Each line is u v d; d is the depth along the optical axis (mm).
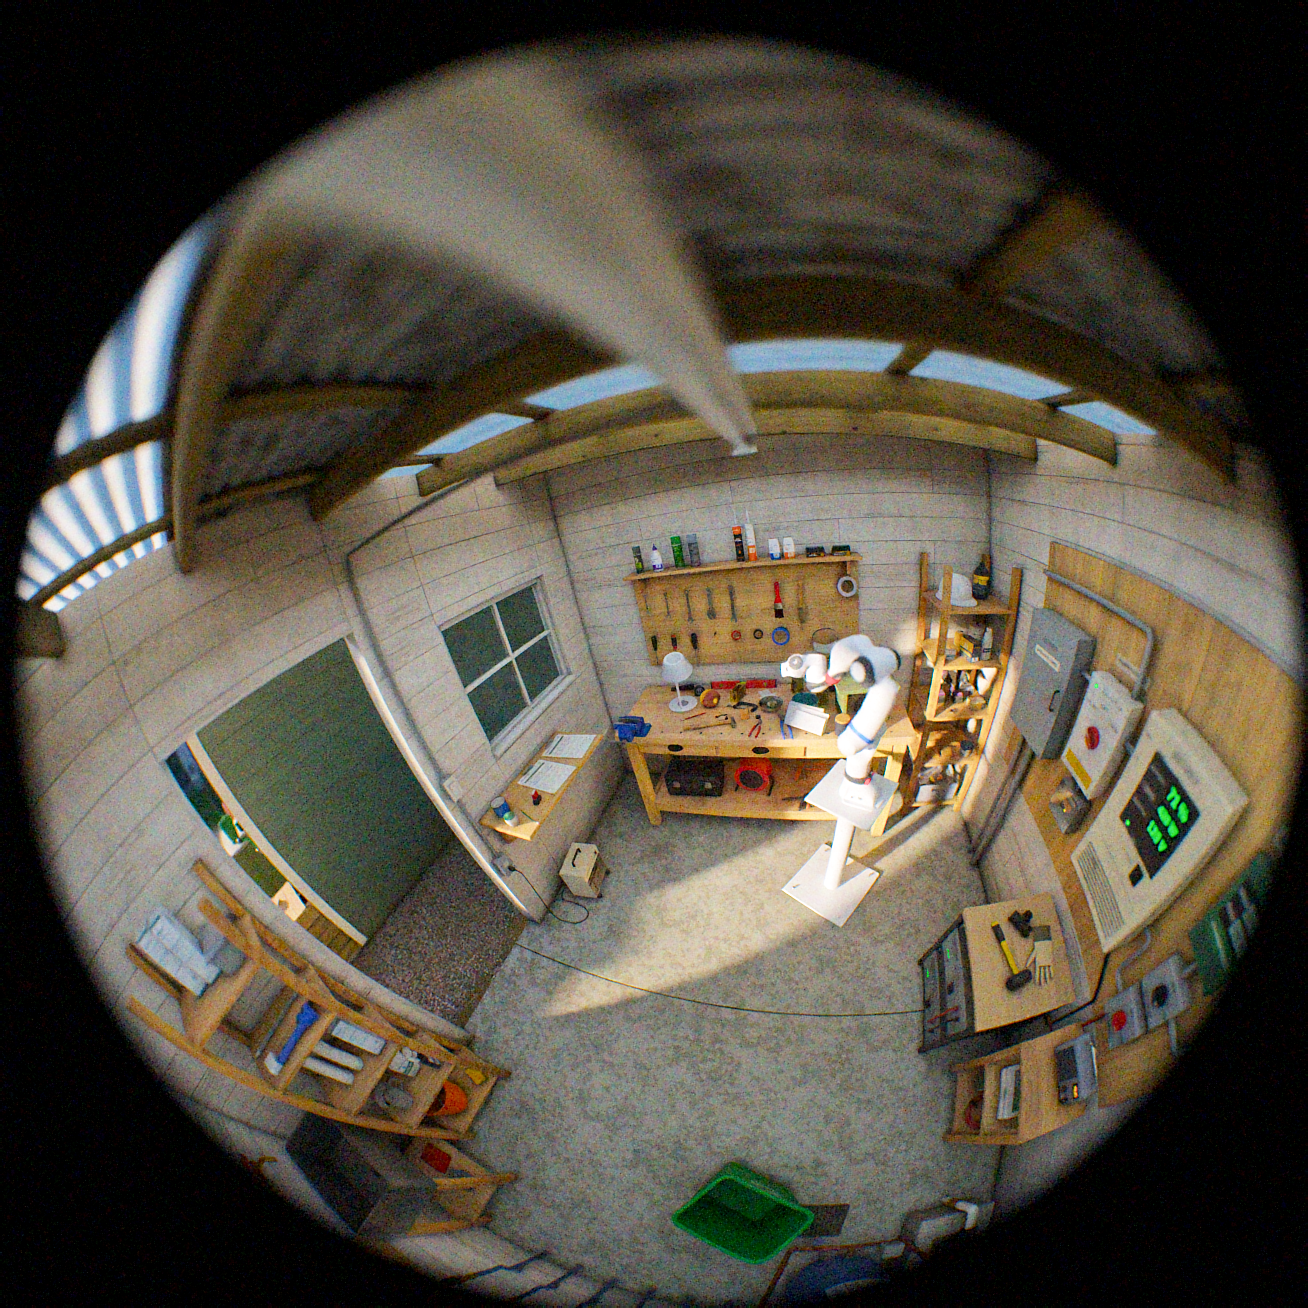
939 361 547
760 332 372
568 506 2249
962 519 1520
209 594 510
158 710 338
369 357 343
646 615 2446
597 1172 521
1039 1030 413
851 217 160
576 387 883
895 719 1779
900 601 1885
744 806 2321
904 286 249
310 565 872
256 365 166
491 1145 582
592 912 2007
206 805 3371
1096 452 440
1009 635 1375
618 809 2849
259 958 348
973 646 1511
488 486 1715
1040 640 1010
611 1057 1137
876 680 1142
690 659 2504
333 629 986
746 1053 1074
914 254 191
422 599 1384
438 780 1430
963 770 1996
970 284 189
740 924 1773
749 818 2506
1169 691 333
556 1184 429
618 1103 894
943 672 1760
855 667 1168
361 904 1763
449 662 1536
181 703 422
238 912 436
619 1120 805
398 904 2067
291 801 1457
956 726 2077
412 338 363
